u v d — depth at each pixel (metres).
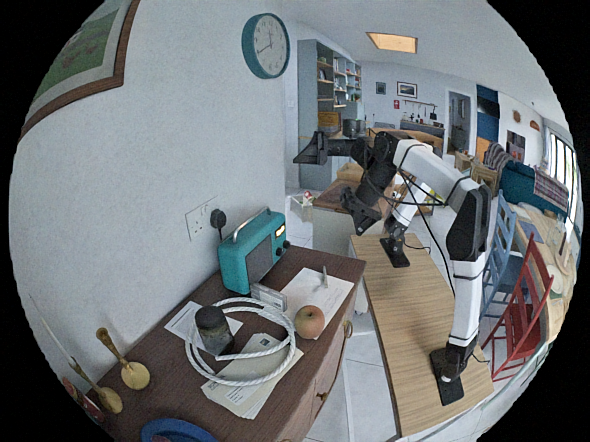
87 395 0.249
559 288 0.512
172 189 0.615
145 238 0.553
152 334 0.547
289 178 3.901
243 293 0.692
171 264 0.647
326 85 3.843
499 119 5.284
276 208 1.172
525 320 0.661
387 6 1.853
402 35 2.998
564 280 0.542
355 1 1.893
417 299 0.751
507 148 5.639
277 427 0.354
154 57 0.435
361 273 0.799
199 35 0.532
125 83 0.392
